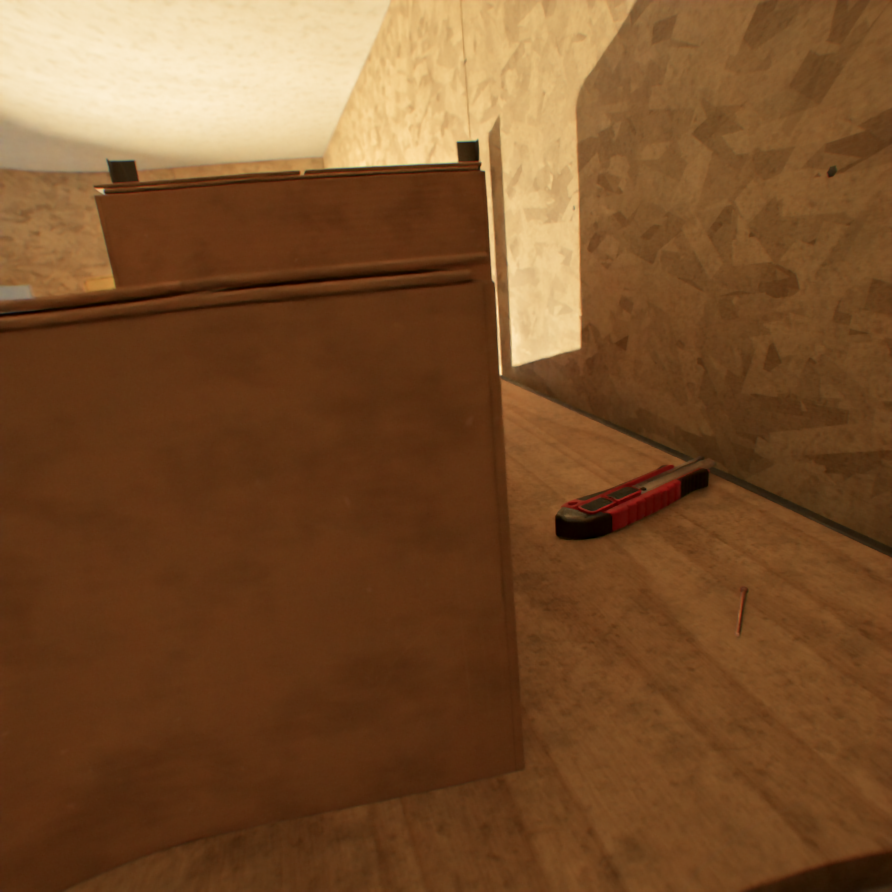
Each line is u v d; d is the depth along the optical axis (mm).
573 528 442
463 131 1126
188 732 215
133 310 168
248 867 218
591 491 531
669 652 316
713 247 545
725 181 514
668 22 545
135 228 467
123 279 475
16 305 167
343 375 186
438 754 240
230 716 216
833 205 418
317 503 197
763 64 456
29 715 200
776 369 499
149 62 1750
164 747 215
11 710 198
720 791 232
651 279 645
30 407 171
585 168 733
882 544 398
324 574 206
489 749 244
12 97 2101
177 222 476
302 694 219
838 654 300
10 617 189
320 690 220
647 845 213
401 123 1569
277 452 189
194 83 1934
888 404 405
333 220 516
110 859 224
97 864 224
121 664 201
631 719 273
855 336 420
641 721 272
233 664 209
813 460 477
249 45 1665
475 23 976
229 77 1908
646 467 577
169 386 177
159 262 480
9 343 164
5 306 167
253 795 229
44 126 2364
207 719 214
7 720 199
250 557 198
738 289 525
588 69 683
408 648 222
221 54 1714
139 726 210
